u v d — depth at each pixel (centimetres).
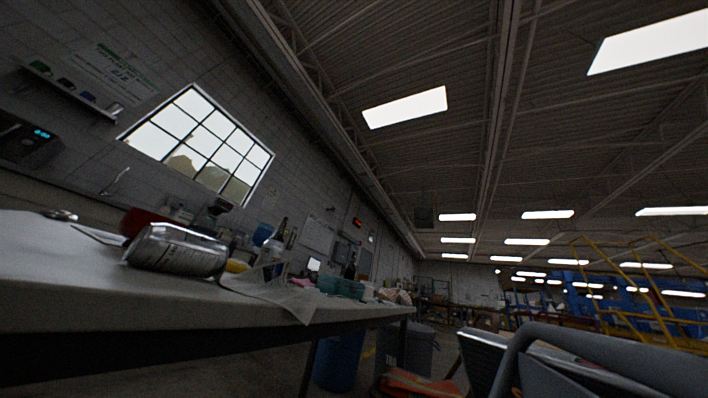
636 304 668.8
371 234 649.4
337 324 42.4
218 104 238.8
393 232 871.7
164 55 184.3
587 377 17.8
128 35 157.7
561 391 14.5
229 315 18.2
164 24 184.0
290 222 341.4
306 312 26.6
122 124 153.7
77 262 14.4
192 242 23.8
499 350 27.3
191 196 202.9
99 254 19.9
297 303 29.0
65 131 123.5
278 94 319.0
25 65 99.4
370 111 326.7
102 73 142.2
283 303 25.8
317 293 58.5
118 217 118.0
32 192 87.0
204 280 25.6
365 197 654.3
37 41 111.9
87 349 11.9
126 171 148.9
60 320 9.2
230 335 21.6
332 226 458.5
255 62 287.4
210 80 229.3
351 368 123.8
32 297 8.5
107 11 144.4
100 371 12.3
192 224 183.8
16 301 8.0
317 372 122.4
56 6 119.1
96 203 109.0
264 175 299.9
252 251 209.6
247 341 23.4
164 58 184.3
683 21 138.0
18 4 104.3
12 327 7.8
